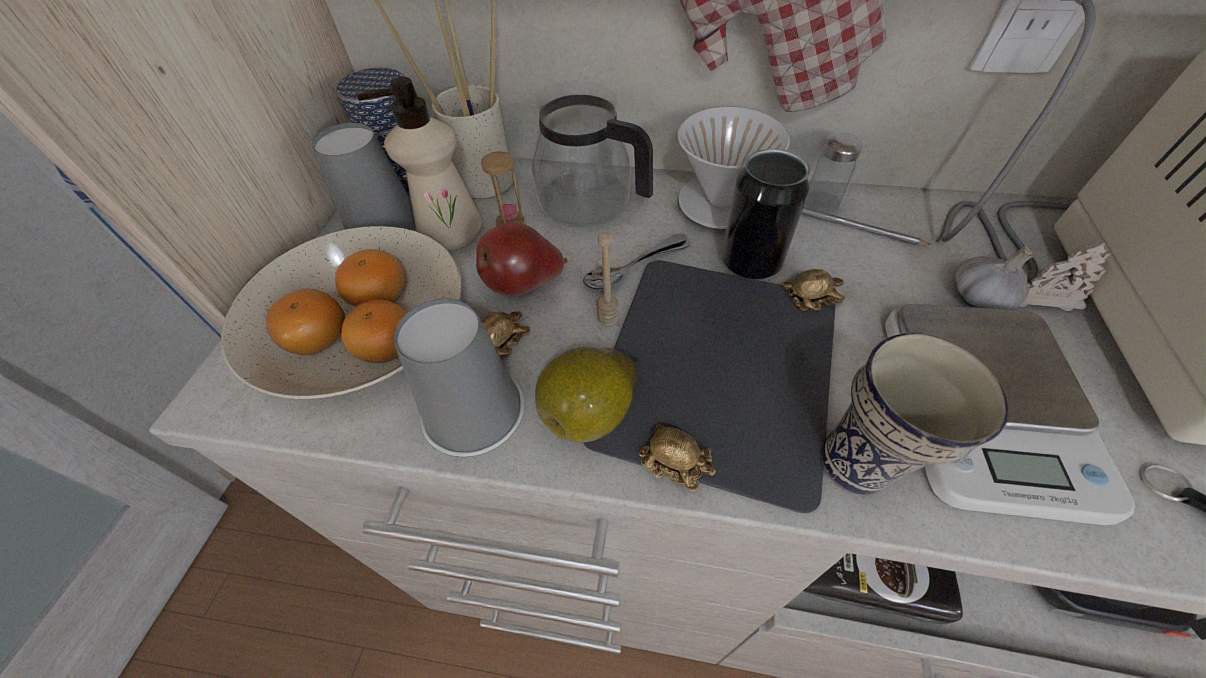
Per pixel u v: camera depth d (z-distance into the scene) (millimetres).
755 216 475
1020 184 607
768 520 389
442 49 595
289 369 469
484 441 423
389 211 561
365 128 540
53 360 947
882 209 607
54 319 941
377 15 578
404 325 376
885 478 366
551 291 540
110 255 1017
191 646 1133
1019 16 477
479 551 448
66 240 945
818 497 396
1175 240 421
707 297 525
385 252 514
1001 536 379
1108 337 486
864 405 329
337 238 541
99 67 371
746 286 533
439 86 631
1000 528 383
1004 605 699
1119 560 368
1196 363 393
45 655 962
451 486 435
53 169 894
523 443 433
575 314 519
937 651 653
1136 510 389
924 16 494
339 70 609
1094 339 485
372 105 552
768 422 437
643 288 535
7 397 858
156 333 1122
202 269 465
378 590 1189
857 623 673
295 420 452
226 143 474
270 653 1120
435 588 886
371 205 546
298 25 542
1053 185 602
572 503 418
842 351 483
